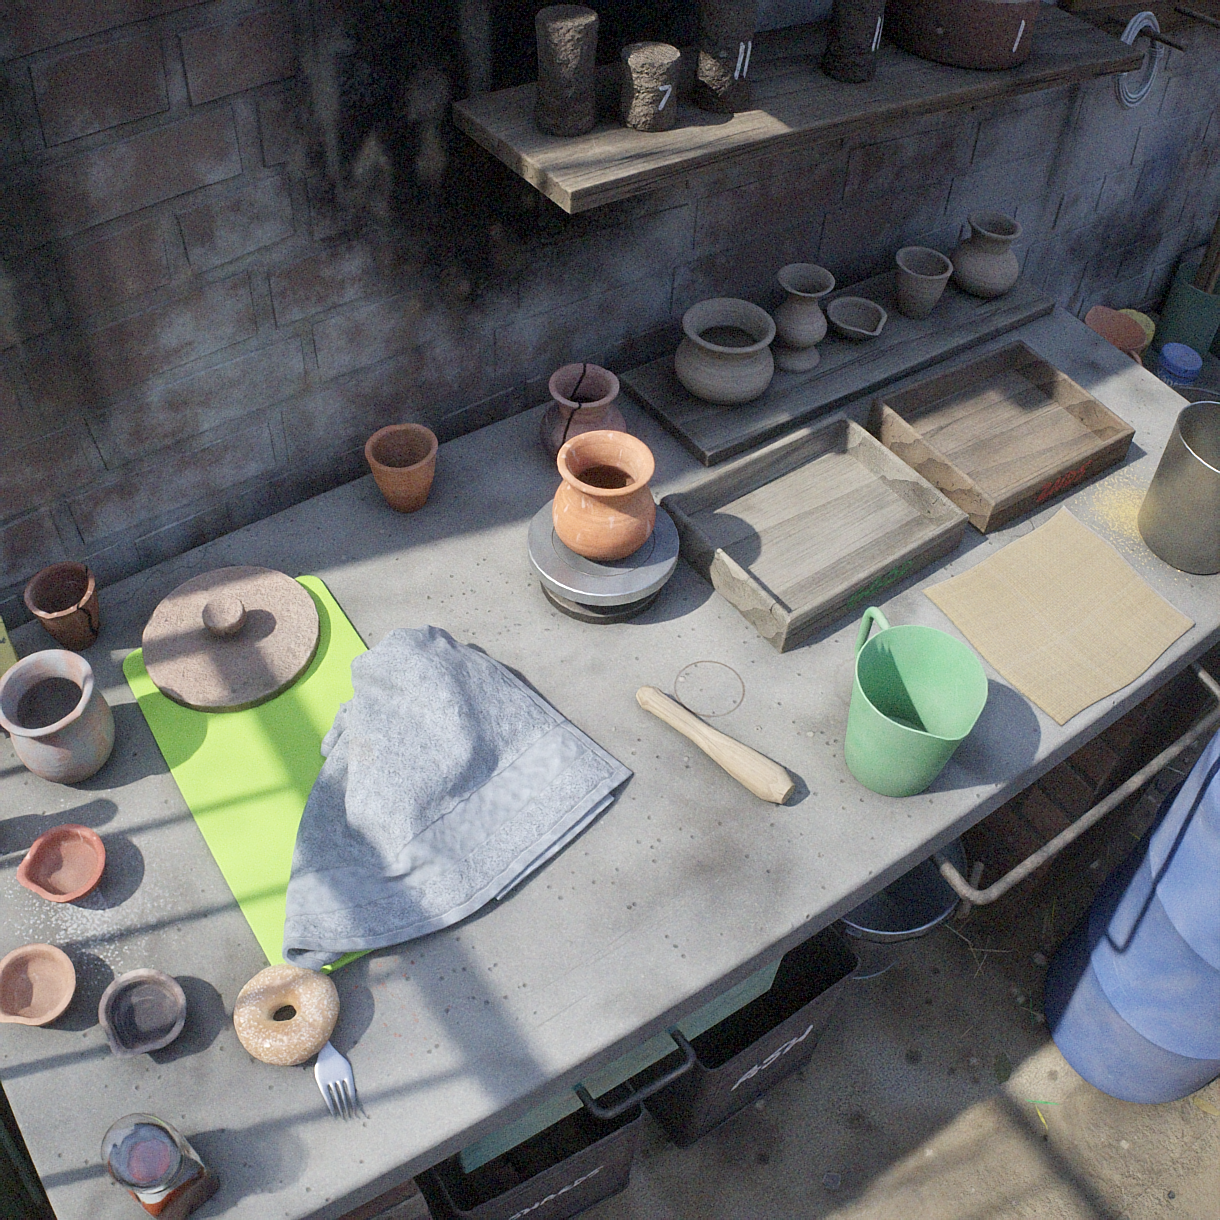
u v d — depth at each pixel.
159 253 1.016
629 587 1.141
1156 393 1.467
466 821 1.010
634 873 1.008
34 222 0.918
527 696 1.102
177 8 0.867
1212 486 1.159
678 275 1.421
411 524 1.269
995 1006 1.797
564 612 1.190
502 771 1.052
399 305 1.218
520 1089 0.882
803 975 1.638
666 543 1.179
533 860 1.002
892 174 1.511
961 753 1.094
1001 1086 1.707
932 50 1.181
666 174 1.013
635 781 1.069
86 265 0.979
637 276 1.387
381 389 1.282
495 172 1.165
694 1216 1.581
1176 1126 1.650
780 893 0.998
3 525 1.106
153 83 0.900
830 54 1.131
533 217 1.233
